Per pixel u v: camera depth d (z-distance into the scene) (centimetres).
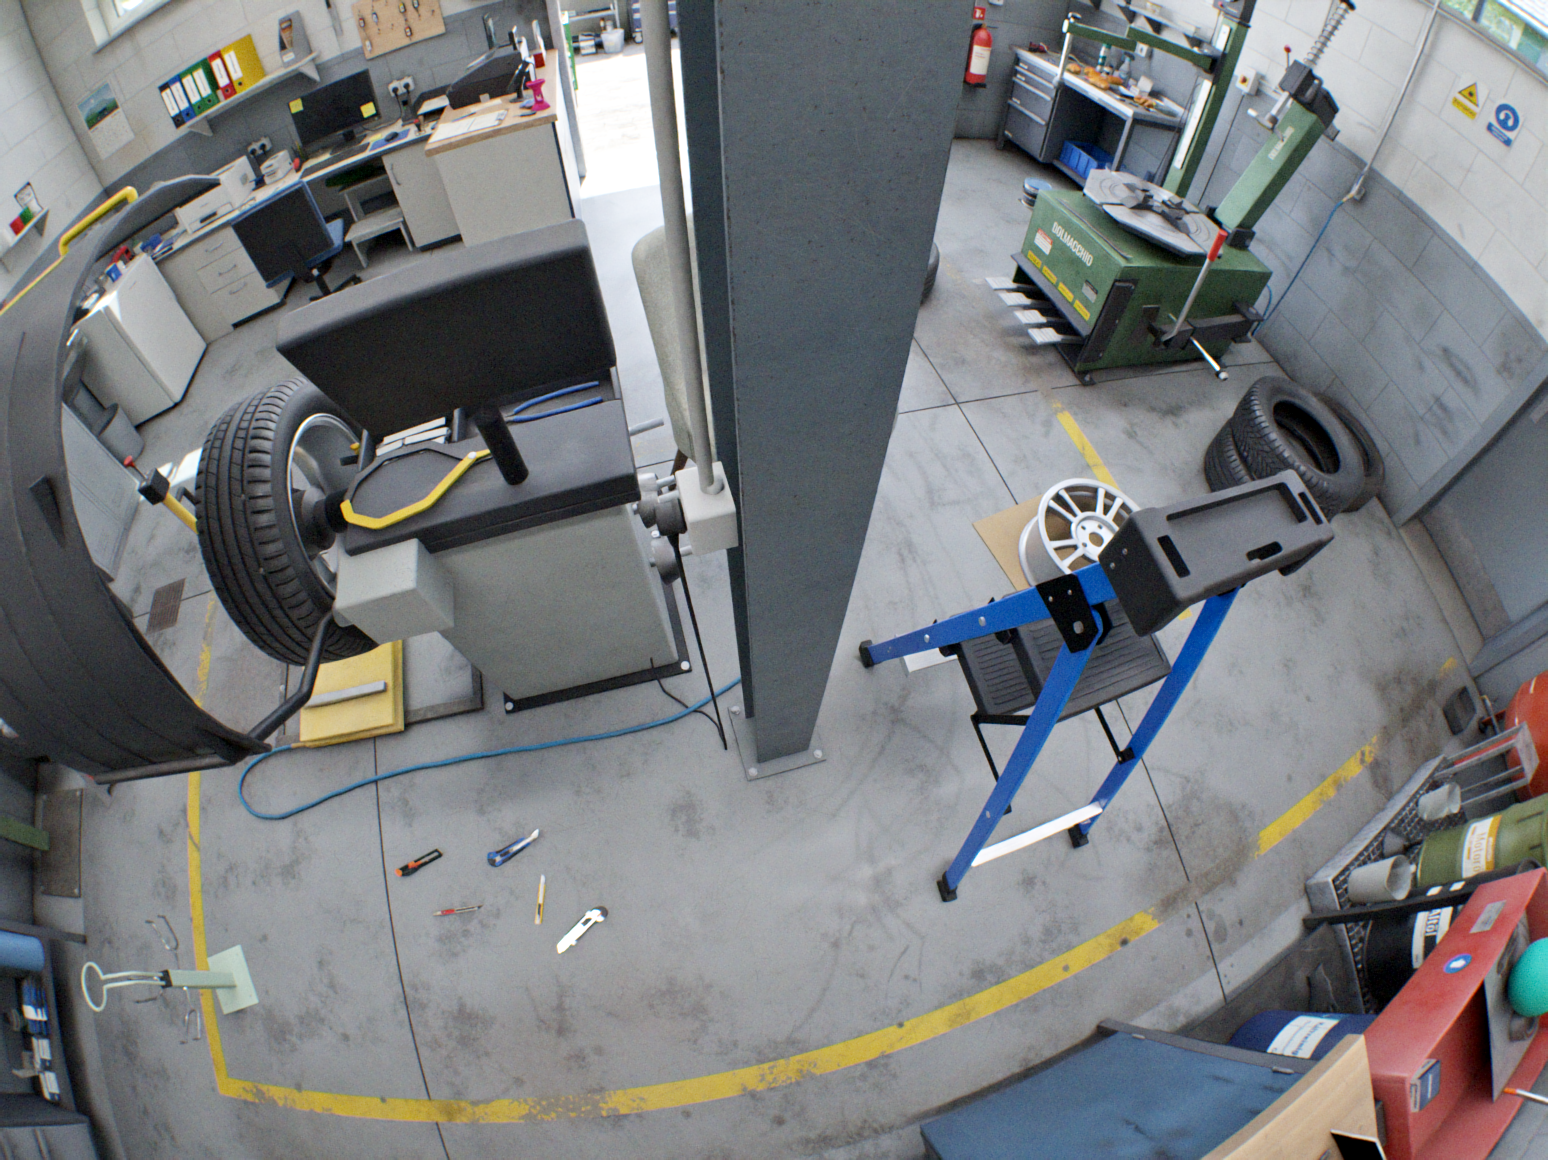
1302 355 236.8
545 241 62.7
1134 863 140.7
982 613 101.1
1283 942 120.7
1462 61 72.2
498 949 131.8
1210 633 84.9
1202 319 206.9
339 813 147.5
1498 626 155.0
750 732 163.2
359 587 90.0
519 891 140.5
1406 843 111.2
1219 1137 47.2
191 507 208.2
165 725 51.3
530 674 154.4
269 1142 86.4
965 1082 113.5
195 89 166.9
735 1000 127.7
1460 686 155.6
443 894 138.4
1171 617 58.2
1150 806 148.8
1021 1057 115.7
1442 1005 42.5
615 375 110.7
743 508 57.4
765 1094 114.3
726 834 150.2
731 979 130.6
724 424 65.8
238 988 112.8
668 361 149.4
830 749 161.8
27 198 118.2
